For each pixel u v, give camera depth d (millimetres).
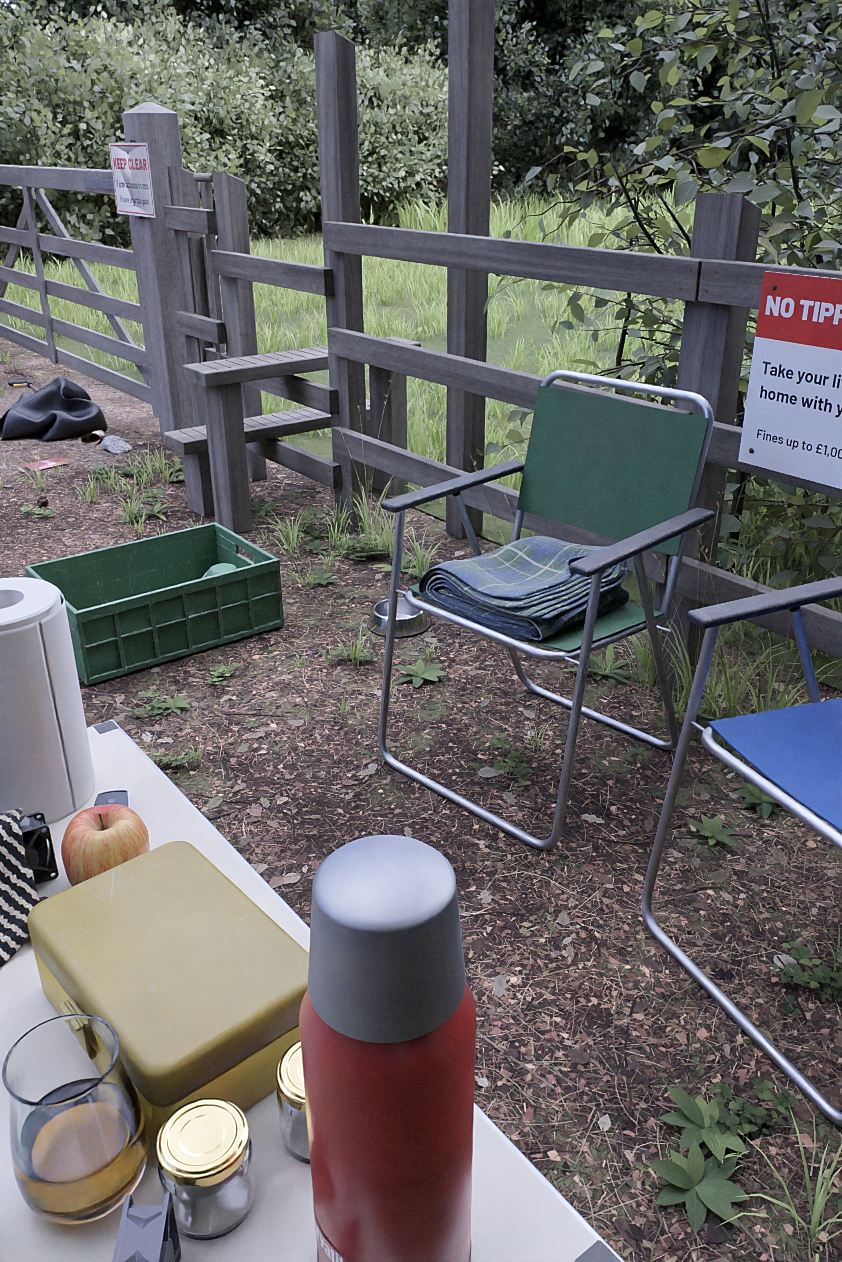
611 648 2763
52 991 758
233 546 3094
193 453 3729
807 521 2812
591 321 3651
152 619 2706
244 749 2389
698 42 3289
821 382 2022
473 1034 499
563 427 2253
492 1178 648
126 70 11371
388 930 444
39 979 804
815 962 1726
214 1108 626
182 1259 602
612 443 2171
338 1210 523
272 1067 694
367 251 3118
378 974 452
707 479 2366
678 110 18653
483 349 3393
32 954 828
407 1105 478
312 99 14259
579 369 5865
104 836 867
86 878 868
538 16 18100
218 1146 602
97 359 6410
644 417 2111
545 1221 622
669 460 2082
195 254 4182
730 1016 1653
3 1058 734
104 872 801
